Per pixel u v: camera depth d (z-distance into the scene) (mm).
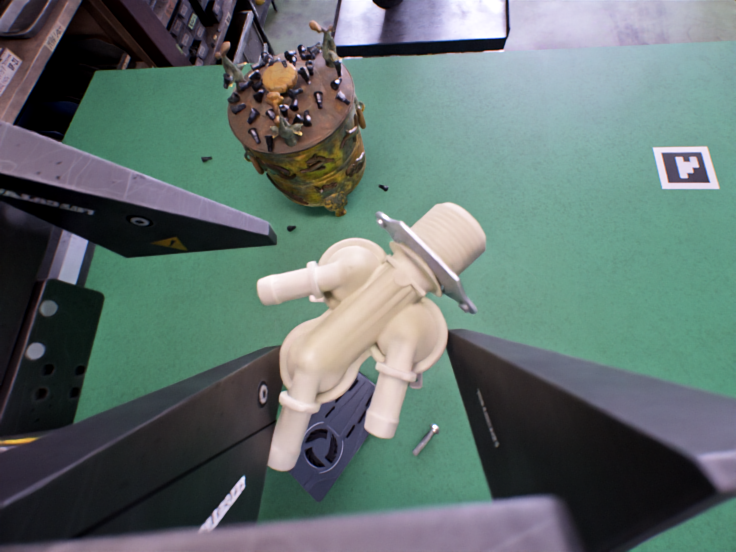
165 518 52
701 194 464
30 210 105
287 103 370
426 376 434
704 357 399
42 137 95
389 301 110
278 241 531
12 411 98
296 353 111
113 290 543
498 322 444
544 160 515
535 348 77
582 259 457
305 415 105
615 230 464
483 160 529
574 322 431
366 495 399
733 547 340
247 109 385
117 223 116
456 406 417
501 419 74
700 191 466
